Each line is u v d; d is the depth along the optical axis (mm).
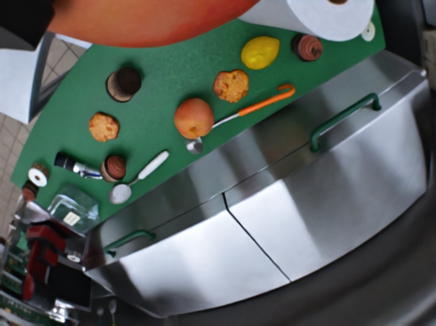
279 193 372
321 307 475
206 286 533
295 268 504
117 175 437
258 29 332
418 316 224
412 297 287
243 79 392
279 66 389
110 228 591
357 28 141
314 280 551
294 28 177
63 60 957
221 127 468
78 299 672
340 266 526
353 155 336
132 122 421
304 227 421
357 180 365
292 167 360
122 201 551
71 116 376
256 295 628
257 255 461
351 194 382
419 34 352
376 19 304
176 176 550
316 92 439
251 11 219
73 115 376
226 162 471
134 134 441
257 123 492
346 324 385
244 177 413
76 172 476
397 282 360
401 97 279
